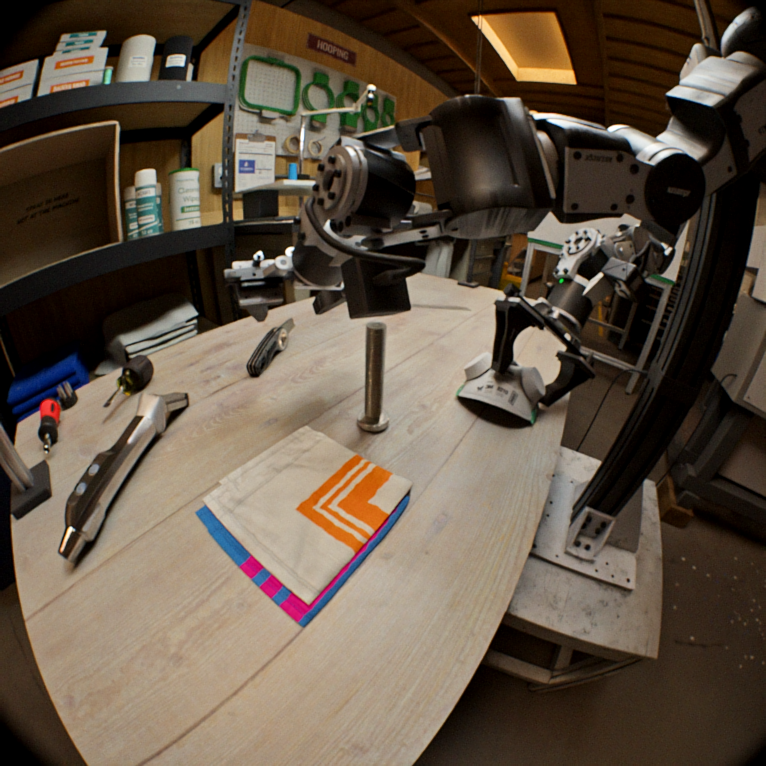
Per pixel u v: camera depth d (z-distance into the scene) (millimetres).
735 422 644
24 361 559
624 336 2575
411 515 223
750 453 657
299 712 93
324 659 124
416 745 81
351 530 198
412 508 229
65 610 86
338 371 409
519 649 588
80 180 502
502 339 324
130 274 873
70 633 74
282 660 119
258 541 182
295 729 83
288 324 474
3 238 324
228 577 159
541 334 609
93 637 83
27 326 542
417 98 1678
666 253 332
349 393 365
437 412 343
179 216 688
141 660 88
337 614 151
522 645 598
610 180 128
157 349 775
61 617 79
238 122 907
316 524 200
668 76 1659
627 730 274
